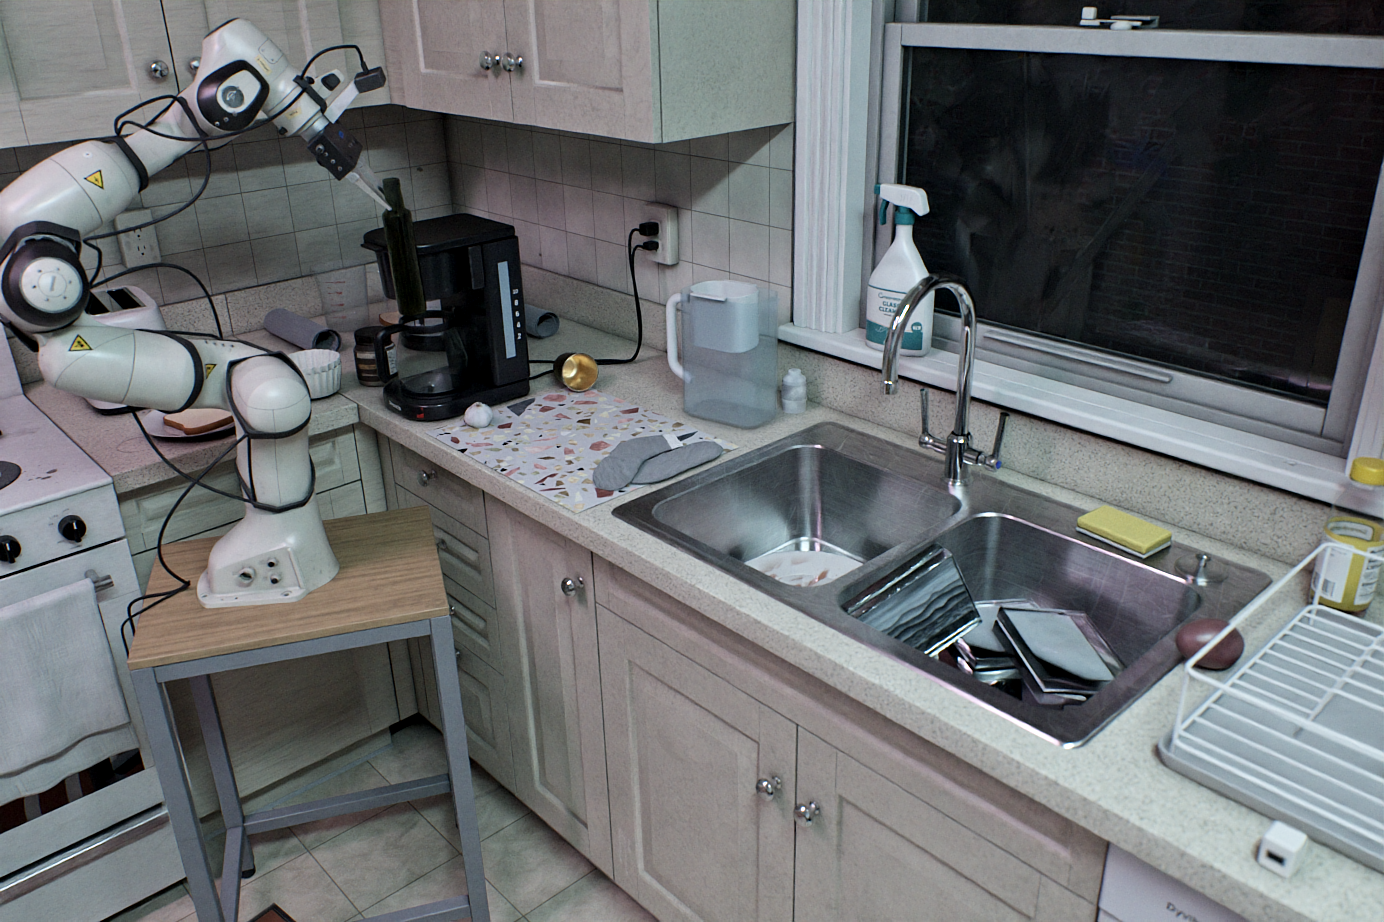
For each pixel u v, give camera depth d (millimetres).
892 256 1877
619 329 2512
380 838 2362
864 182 1965
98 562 1902
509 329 2112
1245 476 1513
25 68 1910
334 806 2257
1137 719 1231
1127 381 1715
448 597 2282
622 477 1803
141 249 2392
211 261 2529
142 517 2021
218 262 2541
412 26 2202
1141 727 1219
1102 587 1586
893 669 1329
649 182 2305
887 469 1836
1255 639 1367
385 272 2004
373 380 2251
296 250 2657
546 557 1921
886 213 1963
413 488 2239
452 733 1854
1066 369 1788
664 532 1654
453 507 2129
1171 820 1088
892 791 1425
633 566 1620
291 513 1770
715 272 2236
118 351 1556
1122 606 1569
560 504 1750
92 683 1891
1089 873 1221
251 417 1626
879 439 1945
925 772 1373
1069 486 1754
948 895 1405
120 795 2051
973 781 1314
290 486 1754
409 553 1922
